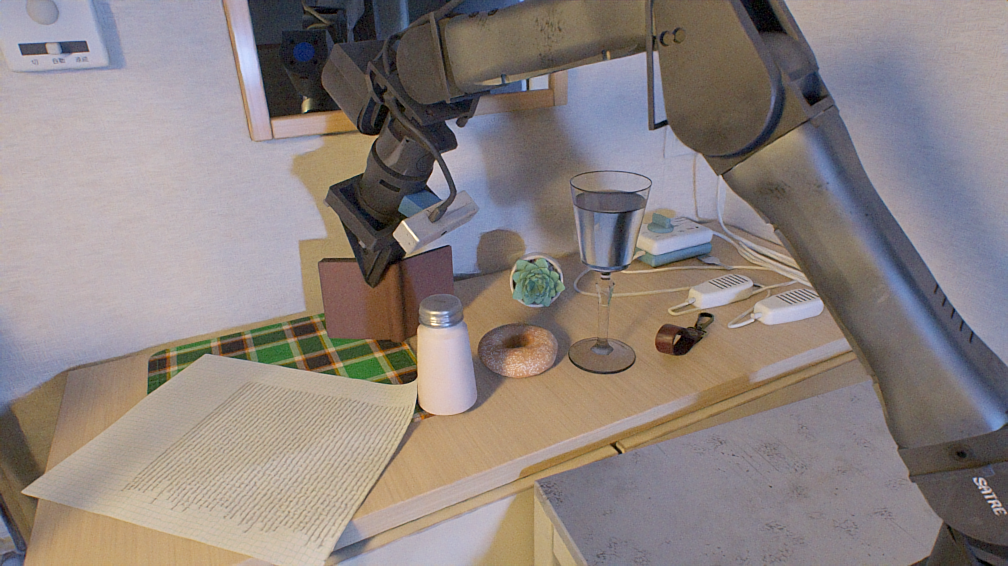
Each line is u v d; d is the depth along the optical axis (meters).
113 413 0.606
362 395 0.613
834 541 0.457
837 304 0.359
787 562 0.441
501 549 0.553
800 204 0.351
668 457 0.542
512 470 0.534
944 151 0.734
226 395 0.621
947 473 0.351
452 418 0.584
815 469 0.524
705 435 0.566
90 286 0.666
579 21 0.396
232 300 0.741
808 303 0.727
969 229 0.728
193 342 0.739
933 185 0.753
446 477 0.514
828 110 0.357
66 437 0.575
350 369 0.658
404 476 0.516
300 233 0.747
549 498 0.502
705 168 1.008
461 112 0.547
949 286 0.762
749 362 0.656
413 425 0.576
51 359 0.676
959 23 0.692
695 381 0.627
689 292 0.771
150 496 0.498
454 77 0.474
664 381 0.629
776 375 0.663
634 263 0.896
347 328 0.708
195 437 0.562
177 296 0.711
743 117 0.338
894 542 0.454
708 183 1.024
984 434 0.334
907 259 0.345
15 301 0.640
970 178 0.716
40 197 0.616
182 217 0.681
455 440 0.555
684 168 0.987
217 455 0.540
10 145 0.590
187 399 0.616
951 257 0.753
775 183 0.353
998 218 0.699
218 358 0.684
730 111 0.342
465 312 0.775
